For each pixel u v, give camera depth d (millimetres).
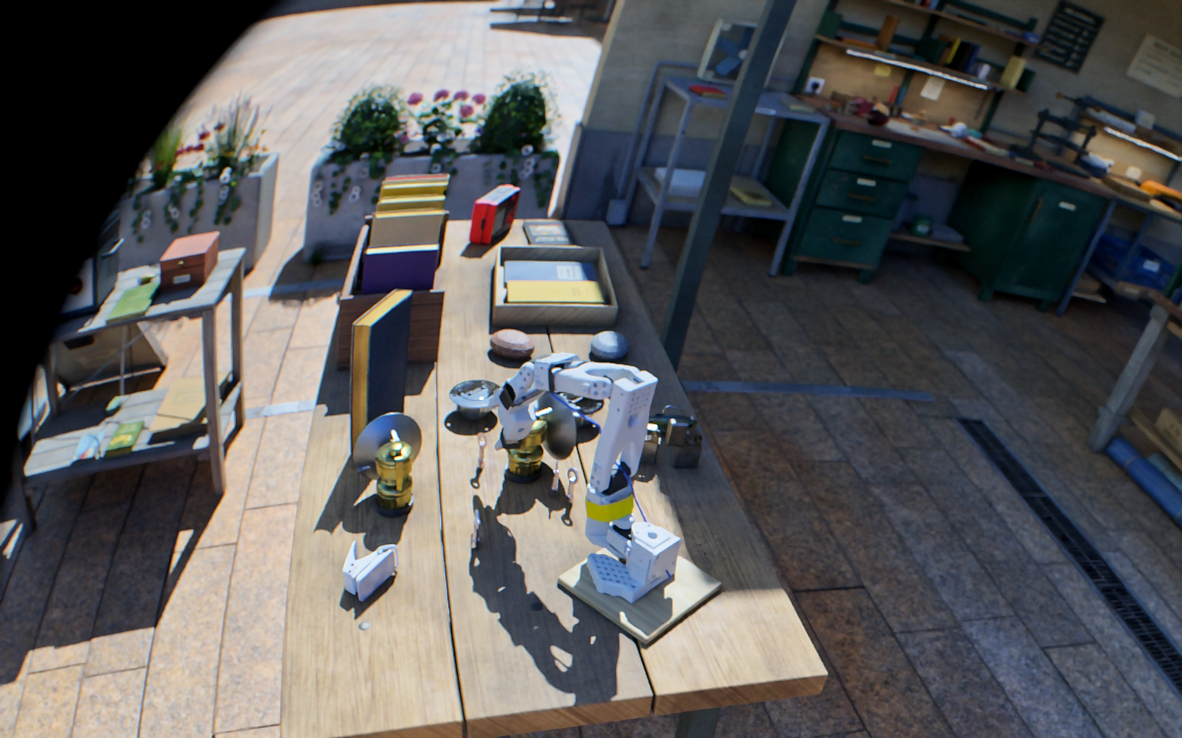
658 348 1474
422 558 935
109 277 1187
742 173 3944
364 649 815
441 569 936
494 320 1342
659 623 1001
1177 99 4632
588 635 960
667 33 3117
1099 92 4407
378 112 2454
